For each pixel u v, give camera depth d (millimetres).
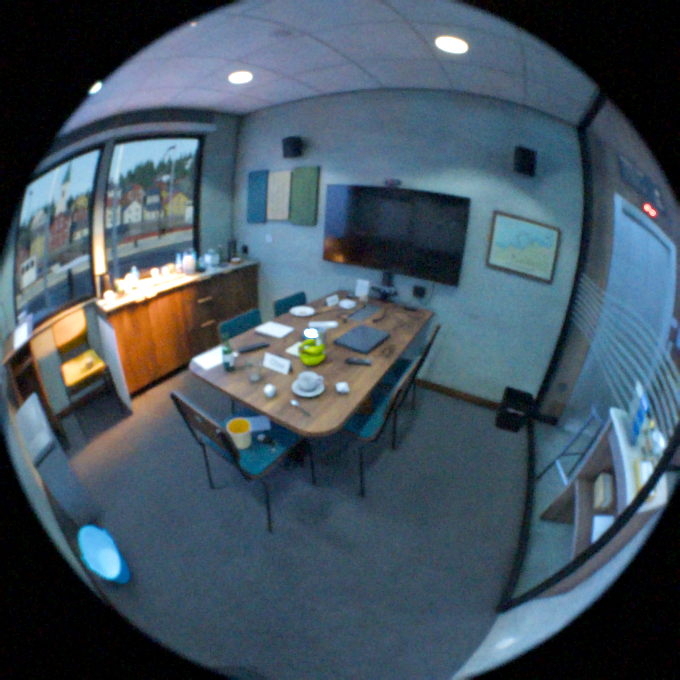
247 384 1291
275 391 1242
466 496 1578
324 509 1486
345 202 2338
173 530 1144
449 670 336
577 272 1698
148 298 2018
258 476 1164
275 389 1243
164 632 346
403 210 2144
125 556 800
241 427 1339
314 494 1579
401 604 933
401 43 909
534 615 564
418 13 434
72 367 1429
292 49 1036
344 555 1217
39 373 1163
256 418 1481
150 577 764
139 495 1272
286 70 1405
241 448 1279
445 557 1187
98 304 1744
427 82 1500
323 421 1119
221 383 1274
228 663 330
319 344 1654
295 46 992
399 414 2326
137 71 460
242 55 989
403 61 1192
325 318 2074
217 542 1165
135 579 676
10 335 656
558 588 620
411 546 1272
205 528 1227
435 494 1607
